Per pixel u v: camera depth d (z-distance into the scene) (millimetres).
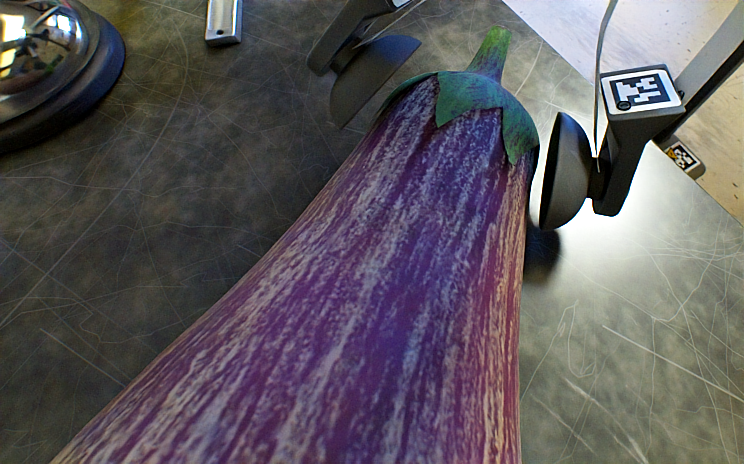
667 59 1192
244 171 168
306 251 93
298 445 60
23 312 137
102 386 126
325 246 92
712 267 152
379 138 121
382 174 108
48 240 150
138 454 59
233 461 57
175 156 171
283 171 169
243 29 214
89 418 122
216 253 150
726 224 162
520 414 125
